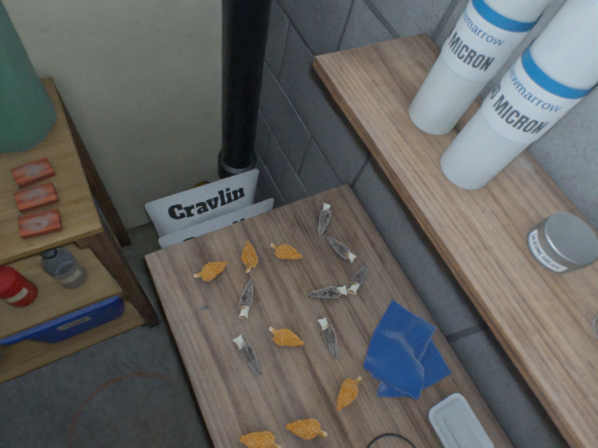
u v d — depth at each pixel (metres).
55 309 1.038
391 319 0.811
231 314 0.758
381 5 0.660
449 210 0.442
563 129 0.465
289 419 0.691
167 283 0.764
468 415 0.742
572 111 0.449
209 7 0.978
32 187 0.779
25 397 1.343
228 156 1.254
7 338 1.057
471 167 0.431
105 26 0.897
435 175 0.462
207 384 0.694
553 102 0.336
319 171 1.082
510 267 0.420
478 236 0.432
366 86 0.513
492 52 0.384
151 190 1.516
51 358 1.315
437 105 0.457
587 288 0.426
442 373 0.777
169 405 1.409
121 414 1.370
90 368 1.418
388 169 0.464
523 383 0.666
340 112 0.887
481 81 0.420
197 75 1.143
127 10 0.889
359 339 0.781
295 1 0.895
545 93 0.333
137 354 1.468
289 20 0.958
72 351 1.336
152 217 1.216
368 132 0.476
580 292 0.421
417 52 0.566
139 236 1.684
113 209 1.390
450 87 0.432
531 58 0.331
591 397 0.368
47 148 0.843
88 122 1.103
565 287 0.421
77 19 0.855
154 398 1.410
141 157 1.329
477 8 0.367
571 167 0.471
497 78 0.517
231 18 0.831
